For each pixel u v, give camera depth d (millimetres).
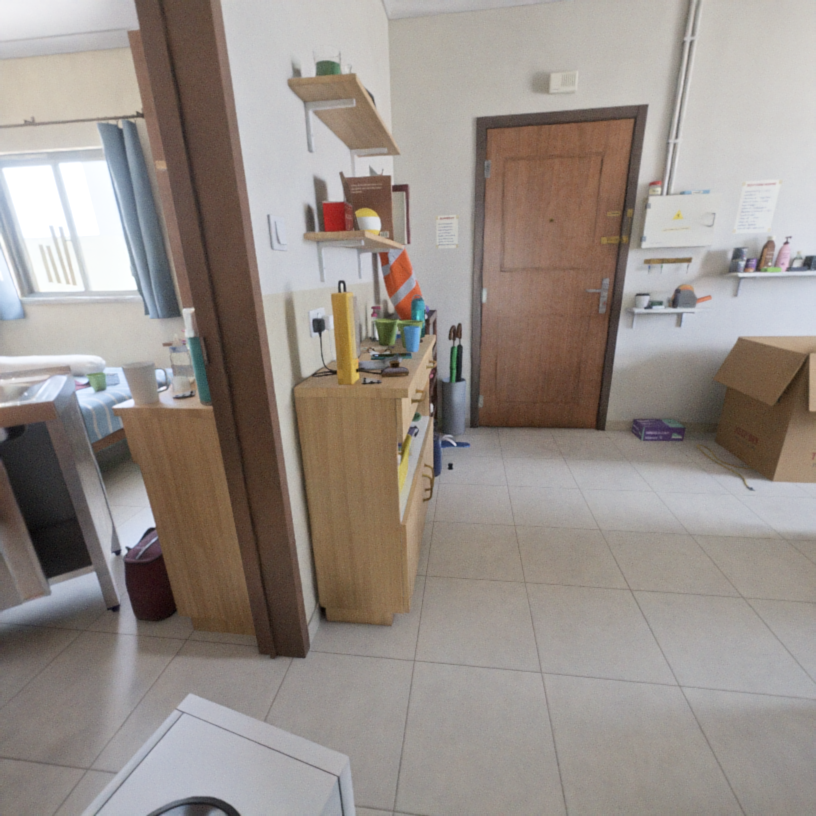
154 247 3056
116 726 1183
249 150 986
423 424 2193
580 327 2994
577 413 3200
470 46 2547
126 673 1340
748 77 2431
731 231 2687
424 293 3053
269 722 1181
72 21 2616
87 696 1270
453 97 2642
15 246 3414
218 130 892
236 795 749
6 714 1226
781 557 1784
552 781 1029
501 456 2812
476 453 2869
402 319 2346
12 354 3665
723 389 3006
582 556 1821
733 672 1290
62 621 1552
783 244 2633
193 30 839
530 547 1888
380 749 1107
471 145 2714
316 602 1488
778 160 2538
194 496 1302
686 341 2933
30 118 3008
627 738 1117
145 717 1205
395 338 2007
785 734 1119
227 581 1399
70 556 1559
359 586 1449
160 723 1187
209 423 1210
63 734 1167
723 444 2853
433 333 3048
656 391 3070
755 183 2588
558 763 1065
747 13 2343
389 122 2668
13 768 1090
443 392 3119
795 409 2251
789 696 1215
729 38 2386
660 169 2627
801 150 2509
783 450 2329
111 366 3580
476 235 2875
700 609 1527
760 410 2502
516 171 2731
